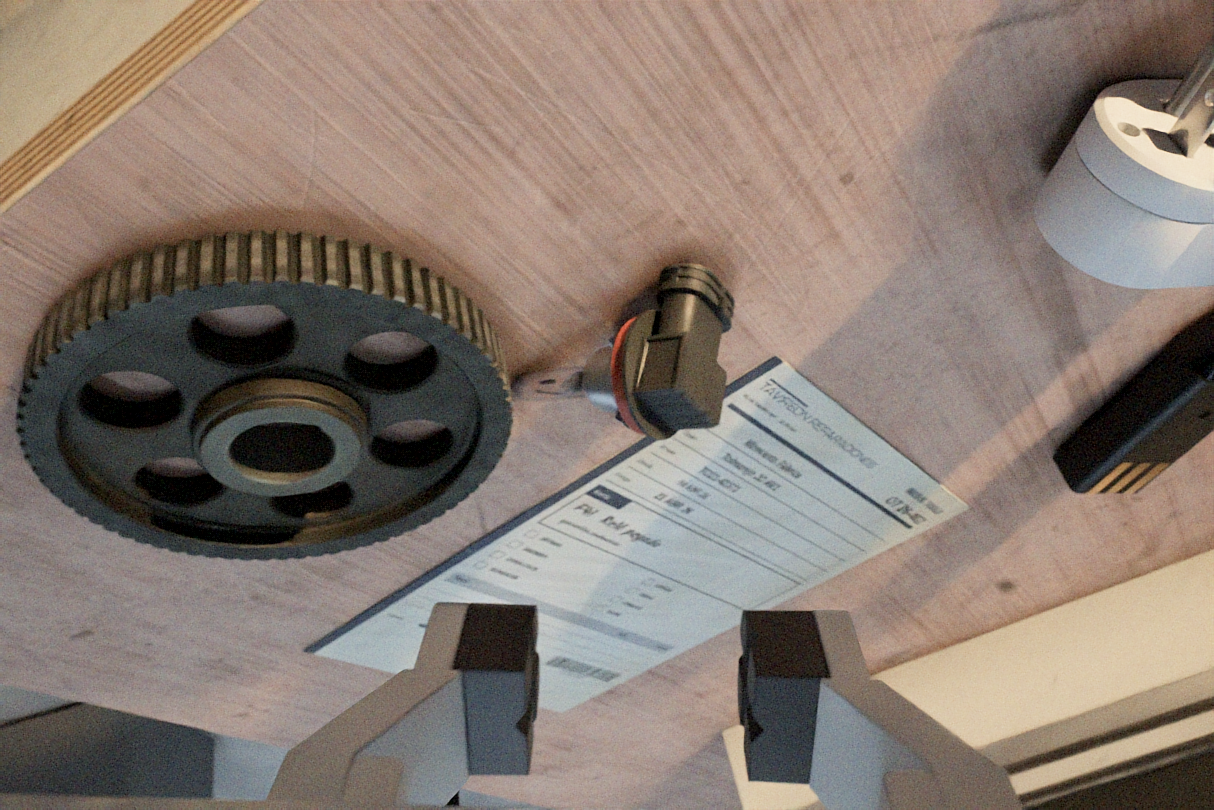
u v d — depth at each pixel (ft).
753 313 0.889
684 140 0.720
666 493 1.098
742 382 0.962
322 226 0.718
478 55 0.634
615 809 2.065
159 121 0.628
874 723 0.392
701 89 0.688
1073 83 0.749
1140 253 0.728
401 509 0.954
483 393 0.823
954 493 1.239
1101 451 1.126
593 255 0.794
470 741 0.442
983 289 0.926
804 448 1.080
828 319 0.916
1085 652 1.578
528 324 0.843
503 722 0.437
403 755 0.401
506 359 0.873
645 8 0.631
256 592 1.102
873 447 1.106
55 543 0.958
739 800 2.199
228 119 0.636
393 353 0.839
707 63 0.672
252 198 0.687
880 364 0.989
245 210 0.694
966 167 0.797
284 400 0.776
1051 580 1.530
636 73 0.668
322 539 0.956
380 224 0.727
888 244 0.851
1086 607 1.607
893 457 1.133
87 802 0.324
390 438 0.930
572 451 1.005
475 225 0.745
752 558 1.265
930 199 0.818
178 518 0.908
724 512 1.157
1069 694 1.562
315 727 1.429
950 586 1.471
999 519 1.323
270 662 1.242
